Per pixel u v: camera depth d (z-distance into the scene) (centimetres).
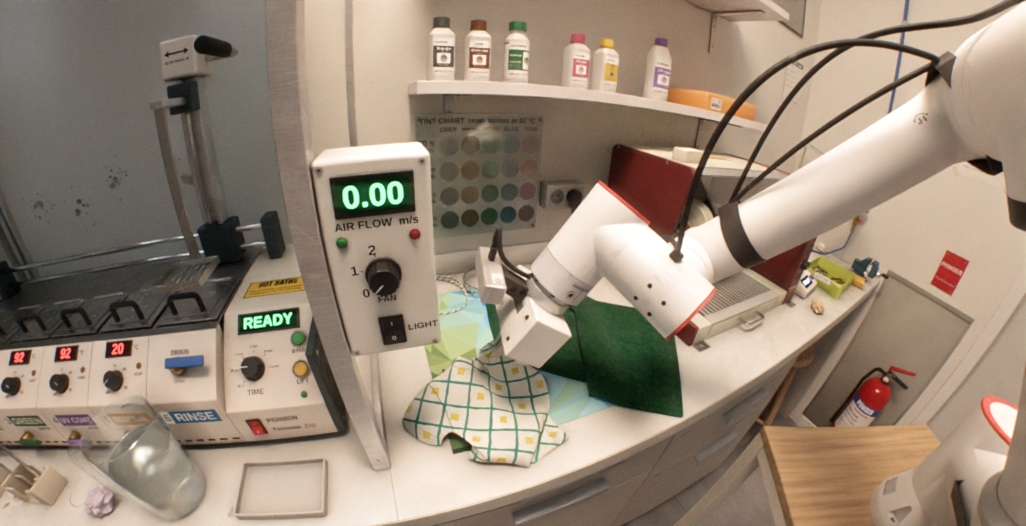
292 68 18.1
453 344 63.9
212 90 48.7
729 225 34.5
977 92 9.2
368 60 59.9
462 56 66.2
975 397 55.1
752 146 111.6
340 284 26.6
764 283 80.7
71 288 37.2
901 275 85.6
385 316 29.5
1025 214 7.4
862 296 83.3
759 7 63.5
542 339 39.4
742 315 69.8
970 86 9.7
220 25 43.6
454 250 87.1
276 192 63.3
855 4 78.3
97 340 28.5
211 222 46.5
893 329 88.8
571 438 46.1
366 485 37.0
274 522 29.4
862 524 23.5
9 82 24.0
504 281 38.0
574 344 64.8
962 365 59.3
